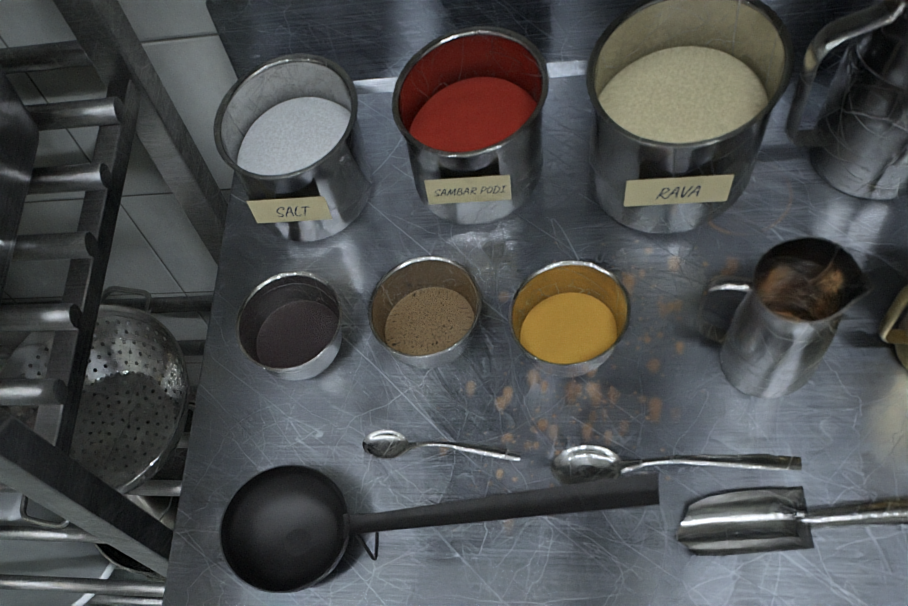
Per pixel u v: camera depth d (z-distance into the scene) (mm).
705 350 654
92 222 723
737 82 631
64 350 694
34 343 1070
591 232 700
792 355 574
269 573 669
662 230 678
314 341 707
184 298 1151
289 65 702
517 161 666
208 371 742
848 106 604
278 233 752
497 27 662
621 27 627
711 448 633
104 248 729
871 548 592
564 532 640
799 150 681
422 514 613
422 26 719
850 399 622
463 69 699
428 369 698
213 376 739
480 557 648
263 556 677
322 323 711
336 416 705
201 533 702
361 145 708
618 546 628
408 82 677
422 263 681
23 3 762
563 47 726
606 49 631
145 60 769
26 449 627
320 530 676
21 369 1077
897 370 620
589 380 667
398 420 692
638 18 630
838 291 570
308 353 706
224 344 746
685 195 633
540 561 638
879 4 544
